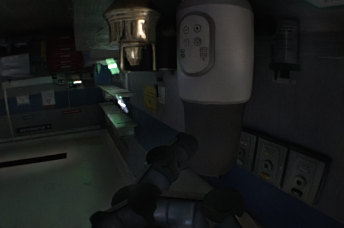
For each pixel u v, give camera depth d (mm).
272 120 614
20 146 3811
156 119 1561
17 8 1842
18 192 2210
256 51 608
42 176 2705
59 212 1968
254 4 285
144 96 1743
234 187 827
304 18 320
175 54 538
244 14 239
